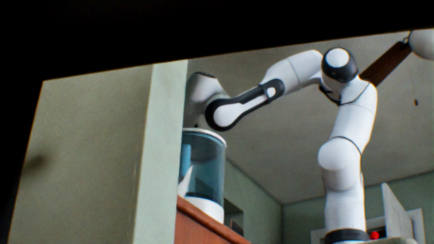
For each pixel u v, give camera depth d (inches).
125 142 42.43
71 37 22.31
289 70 67.92
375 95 64.65
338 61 64.17
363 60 133.79
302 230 199.02
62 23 21.59
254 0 20.13
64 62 22.79
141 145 41.32
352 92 64.33
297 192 199.02
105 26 21.68
